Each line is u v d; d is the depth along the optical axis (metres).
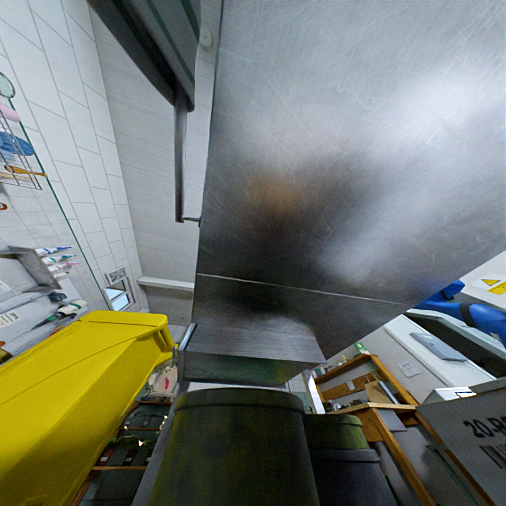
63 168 1.176
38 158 1.025
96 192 1.471
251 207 0.244
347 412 1.480
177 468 0.136
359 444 0.327
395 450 1.073
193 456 0.139
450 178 0.216
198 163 1.616
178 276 2.662
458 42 0.145
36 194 1.069
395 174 0.213
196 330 0.444
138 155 1.578
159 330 1.148
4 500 0.475
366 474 0.284
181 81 0.148
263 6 0.134
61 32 0.967
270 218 0.255
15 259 1.063
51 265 1.282
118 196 1.720
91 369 0.760
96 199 1.491
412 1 0.132
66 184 1.224
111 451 1.547
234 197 0.235
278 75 0.159
